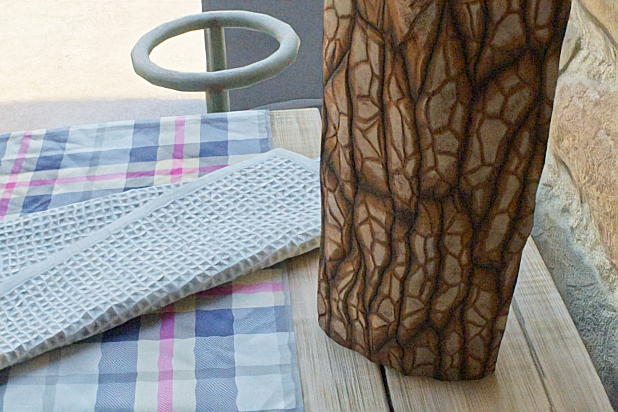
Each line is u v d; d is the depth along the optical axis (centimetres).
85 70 250.8
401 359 39.7
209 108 77.4
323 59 32.8
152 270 45.1
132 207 51.4
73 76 247.4
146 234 48.8
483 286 35.4
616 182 43.0
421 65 28.9
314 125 61.4
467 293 35.8
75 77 246.7
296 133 60.5
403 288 36.4
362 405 38.4
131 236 48.7
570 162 50.6
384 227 34.8
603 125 44.3
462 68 28.6
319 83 207.2
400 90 30.1
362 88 31.4
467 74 28.7
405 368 39.7
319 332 42.8
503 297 35.9
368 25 29.5
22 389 38.8
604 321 45.6
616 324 44.1
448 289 35.6
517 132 30.3
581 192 49.4
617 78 42.8
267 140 59.5
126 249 47.6
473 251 33.8
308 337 42.5
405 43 28.9
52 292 44.4
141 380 39.7
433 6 27.3
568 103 49.0
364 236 36.2
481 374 39.3
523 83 28.6
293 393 39.0
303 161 55.5
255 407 38.3
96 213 50.7
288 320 43.5
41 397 38.4
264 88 209.6
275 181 53.6
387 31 29.0
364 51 30.3
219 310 44.2
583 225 49.9
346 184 35.1
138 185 54.8
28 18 297.1
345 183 35.2
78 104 230.6
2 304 43.5
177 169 56.5
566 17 26.9
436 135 30.4
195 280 44.4
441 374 39.3
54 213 50.3
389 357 40.0
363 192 34.8
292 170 54.7
